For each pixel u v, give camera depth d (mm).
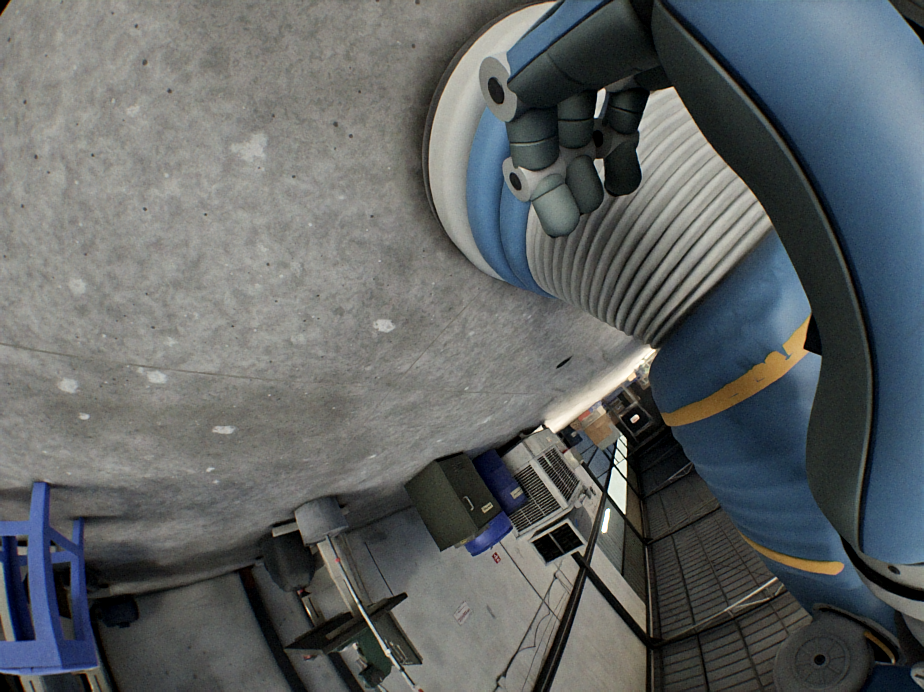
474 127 266
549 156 96
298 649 755
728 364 194
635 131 111
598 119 110
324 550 1109
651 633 4338
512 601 3022
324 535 1061
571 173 120
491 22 201
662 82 75
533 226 320
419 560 2598
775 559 193
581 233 289
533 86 59
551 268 369
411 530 2851
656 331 328
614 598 4442
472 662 1919
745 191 186
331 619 1250
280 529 984
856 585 106
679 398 268
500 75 62
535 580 3672
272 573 935
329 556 1106
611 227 261
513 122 80
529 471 3288
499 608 2786
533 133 84
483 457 2992
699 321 227
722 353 198
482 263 490
